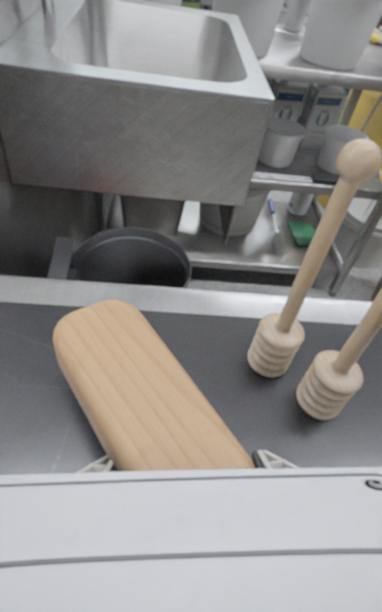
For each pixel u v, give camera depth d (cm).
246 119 49.5
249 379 18.5
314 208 172.1
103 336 14.9
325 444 16.8
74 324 15.1
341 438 17.1
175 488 6.5
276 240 150.0
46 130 49.8
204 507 5.9
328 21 93.4
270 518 5.6
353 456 16.6
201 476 6.9
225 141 51.4
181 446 12.4
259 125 50.1
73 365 14.0
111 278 112.1
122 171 54.0
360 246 133.6
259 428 16.9
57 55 52.5
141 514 5.8
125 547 5.0
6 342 18.3
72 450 15.3
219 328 20.5
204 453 12.3
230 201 57.9
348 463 16.4
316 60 99.5
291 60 100.3
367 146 11.4
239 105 48.2
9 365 17.5
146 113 48.6
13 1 51.6
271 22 93.4
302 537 5.2
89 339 14.7
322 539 5.1
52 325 19.2
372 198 123.5
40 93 46.7
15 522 5.7
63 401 16.6
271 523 5.5
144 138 50.8
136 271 113.1
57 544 5.1
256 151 52.5
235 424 16.9
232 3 89.8
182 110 48.5
